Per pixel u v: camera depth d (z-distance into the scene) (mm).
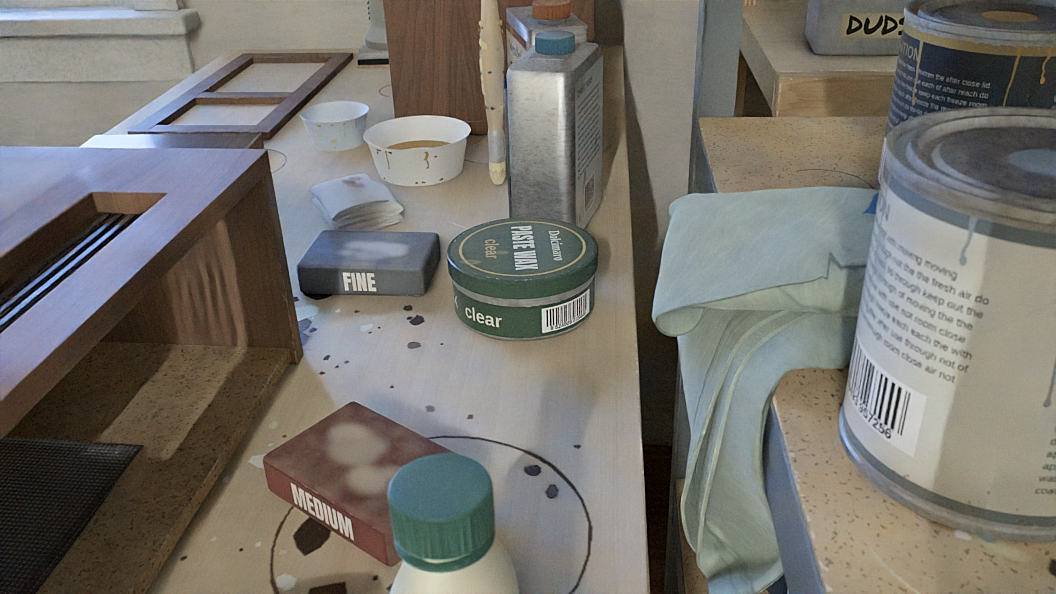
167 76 1493
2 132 1583
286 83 1250
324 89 1218
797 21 951
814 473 355
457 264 638
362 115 991
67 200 494
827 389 404
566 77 700
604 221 814
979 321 290
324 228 819
